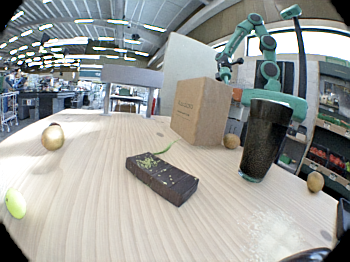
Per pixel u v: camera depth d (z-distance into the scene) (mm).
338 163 379
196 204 130
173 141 329
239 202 135
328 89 677
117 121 444
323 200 83
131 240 70
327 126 672
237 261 51
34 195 54
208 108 323
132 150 242
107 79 444
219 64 477
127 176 159
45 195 66
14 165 56
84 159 165
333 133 670
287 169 1393
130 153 228
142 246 66
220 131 365
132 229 82
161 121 589
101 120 415
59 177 104
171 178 145
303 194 126
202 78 307
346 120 423
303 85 338
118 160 194
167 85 2002
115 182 140
